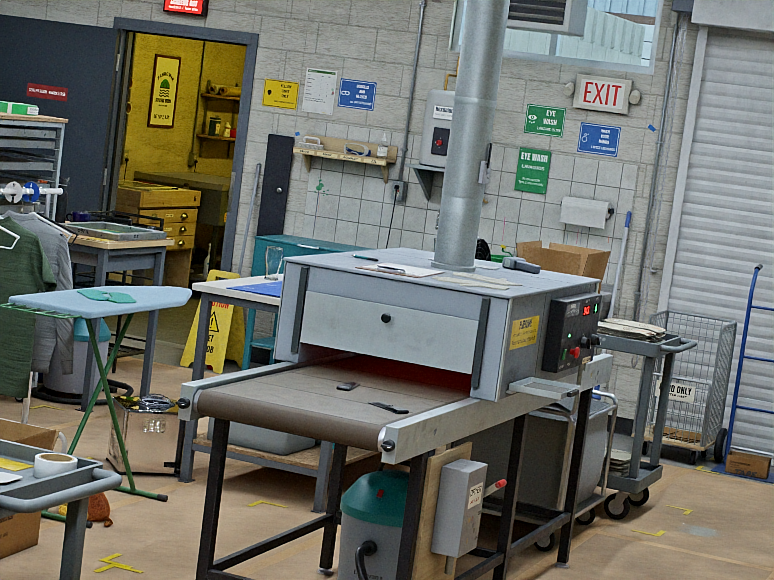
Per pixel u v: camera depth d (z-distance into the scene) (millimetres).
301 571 6728
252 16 11379
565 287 6404
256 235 11428
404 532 5479
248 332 10920
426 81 10951
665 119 10396
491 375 5870
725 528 8409
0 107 8900
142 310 7067
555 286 6337
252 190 11405
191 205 14030
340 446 6677
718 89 10240
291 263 6126
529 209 10742
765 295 10178
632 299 10535
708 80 10272
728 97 10227
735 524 8525
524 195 10749
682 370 10378
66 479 4151
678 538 8077
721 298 10276
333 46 11176
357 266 6139
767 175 10156
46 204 7737
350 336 6049
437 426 5509
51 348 7564
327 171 11237
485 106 6374
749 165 10189
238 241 11509
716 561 7733
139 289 7537
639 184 10477
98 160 11790
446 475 5565
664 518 8456
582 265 8701
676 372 10397
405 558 5482
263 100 11380
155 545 6828
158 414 7931
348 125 11167
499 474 7541
